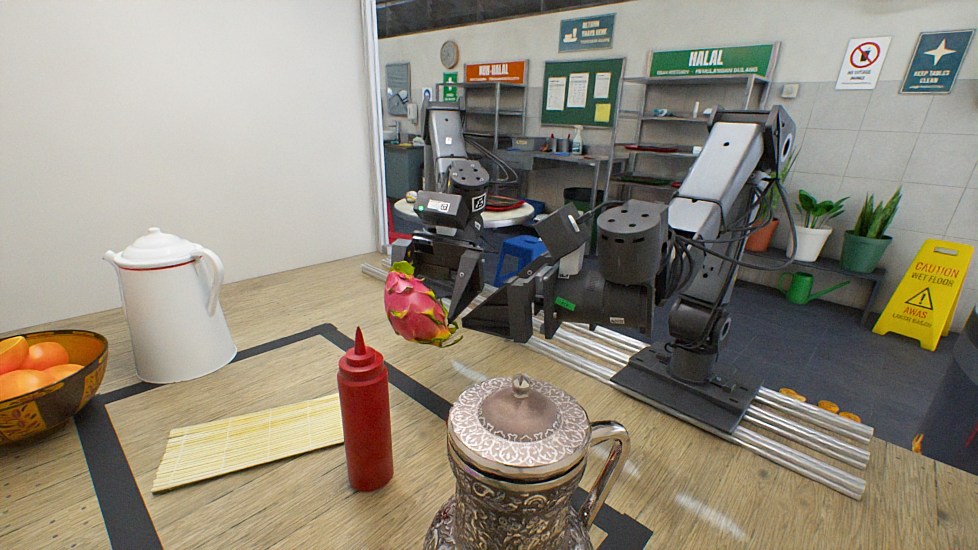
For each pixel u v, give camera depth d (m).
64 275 0.878
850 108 2.895
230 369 0.749
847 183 3.001
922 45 2.598
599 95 4.068
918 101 2.672
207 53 0.946
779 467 0.582
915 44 2.622
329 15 1.106
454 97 5.386
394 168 5.819
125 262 0.642
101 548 0.441
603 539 0.472
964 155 2.597
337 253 1.314
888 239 2.753
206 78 0.957
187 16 0.904
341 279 1.167
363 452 0.493
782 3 3.002
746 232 0.589
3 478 0.517
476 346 0.856
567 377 0.765
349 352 0.474
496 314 0.495
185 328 0.695
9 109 0.764
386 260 1.267
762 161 0.580
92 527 0.462
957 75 2.533
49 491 0.503
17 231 0.812
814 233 2.967
